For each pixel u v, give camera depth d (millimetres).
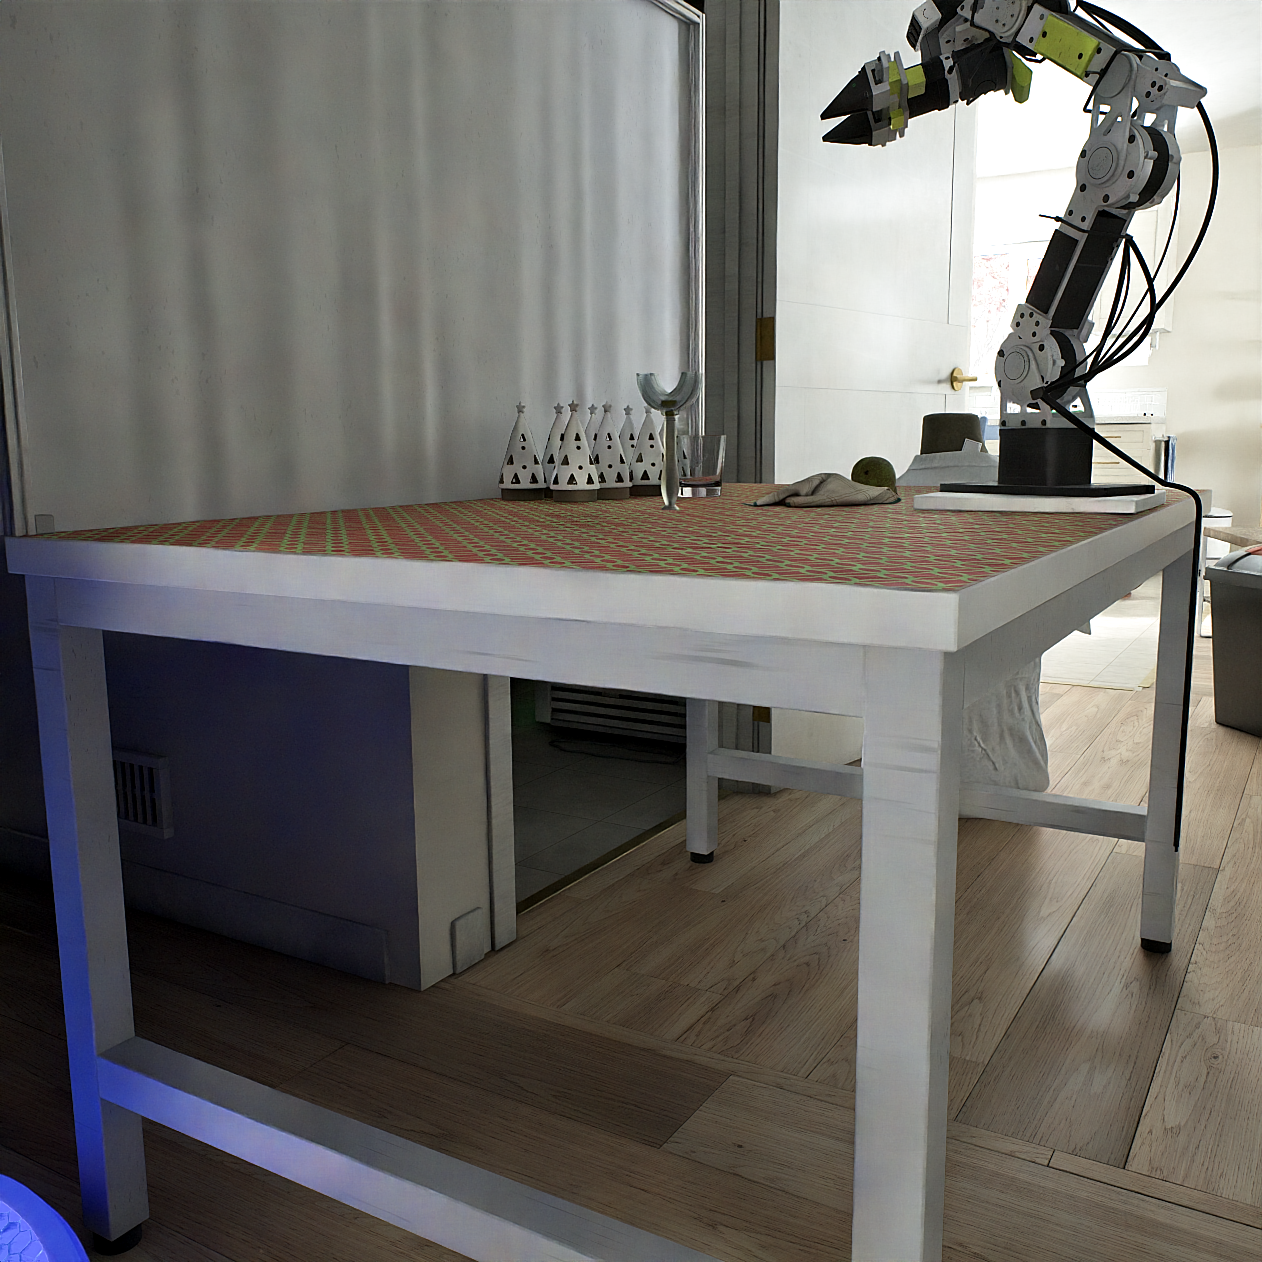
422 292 1571
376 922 1810
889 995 719
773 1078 1532
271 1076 1547
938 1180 752
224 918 1979
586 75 1860
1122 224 1307
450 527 1161
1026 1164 1346
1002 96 5677
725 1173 1334
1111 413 6878
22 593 2161
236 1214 1272
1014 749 2522
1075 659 4364
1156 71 1259
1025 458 1374
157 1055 1162
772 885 2190
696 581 735
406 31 1510
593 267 1924
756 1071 1549
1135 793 2732
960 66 1415
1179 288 6981
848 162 2703
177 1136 1416
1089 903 2093
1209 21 4669
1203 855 2326
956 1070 1547
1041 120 6117
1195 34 4820
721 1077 1535
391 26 1491
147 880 2072
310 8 1377
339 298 1455
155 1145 1398
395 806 1755
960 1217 1256
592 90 1882
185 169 1249
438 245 1596
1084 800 1946
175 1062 1149
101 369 1178
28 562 1089
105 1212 1195
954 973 1826
